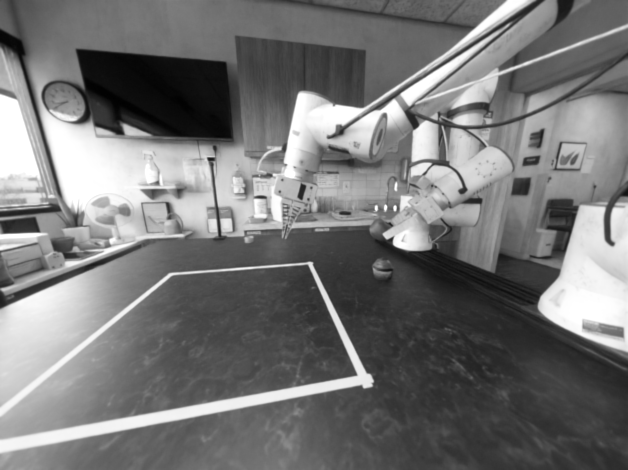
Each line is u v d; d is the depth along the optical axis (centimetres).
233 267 70.7
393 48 175.3
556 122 265.7
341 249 90.5
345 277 61.9
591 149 322.2
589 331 31.1
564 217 343.8
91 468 19.7
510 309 43.0
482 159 43.1
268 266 71.2
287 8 155.9
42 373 30.0
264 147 144.8
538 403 25.2
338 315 43.3
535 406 24.9
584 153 319.1
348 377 29.1
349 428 22.9
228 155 171.3
